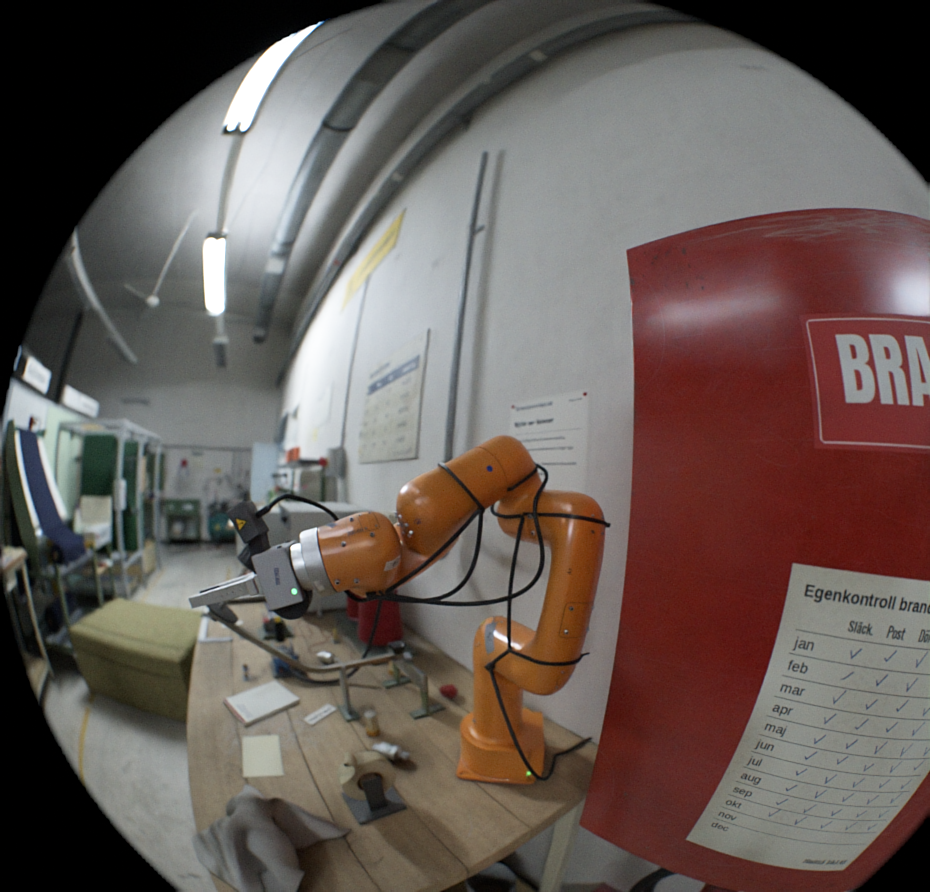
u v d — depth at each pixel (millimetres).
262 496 4445
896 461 131
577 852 549
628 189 501
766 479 203
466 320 887
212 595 273
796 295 172
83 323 2078
